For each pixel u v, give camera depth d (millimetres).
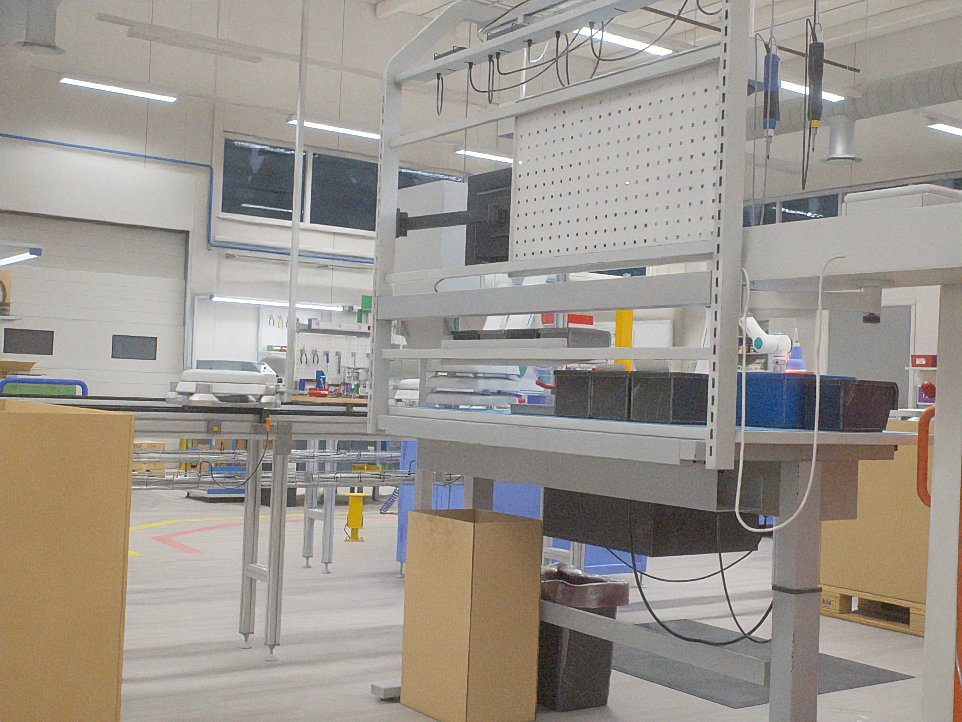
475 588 3561
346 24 14772
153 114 13361
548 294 3187
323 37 14589
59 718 2652
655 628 5209
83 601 2682
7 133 12461
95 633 2697
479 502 4057
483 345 3493
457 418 3620
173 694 3840
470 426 3456
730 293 2694
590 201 3151
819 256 2571
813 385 2974
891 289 12554
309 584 6034
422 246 4349
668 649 3297
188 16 13595
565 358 3156
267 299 13551
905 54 15136
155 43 13373
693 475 2896
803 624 2923
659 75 2926
